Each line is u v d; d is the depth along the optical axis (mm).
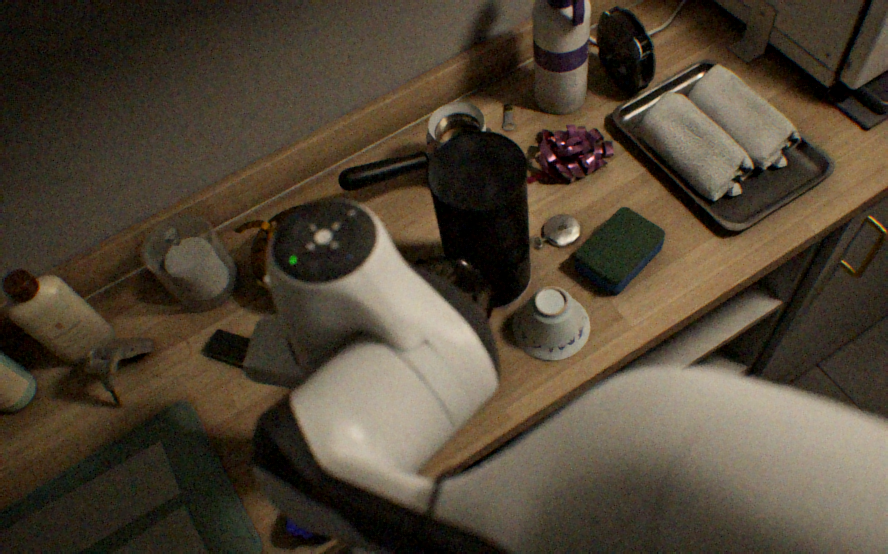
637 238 876
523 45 1056
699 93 950
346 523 411
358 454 441
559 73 962
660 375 324
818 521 235
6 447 864
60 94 763
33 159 799
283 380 693
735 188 920
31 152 792
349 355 483
